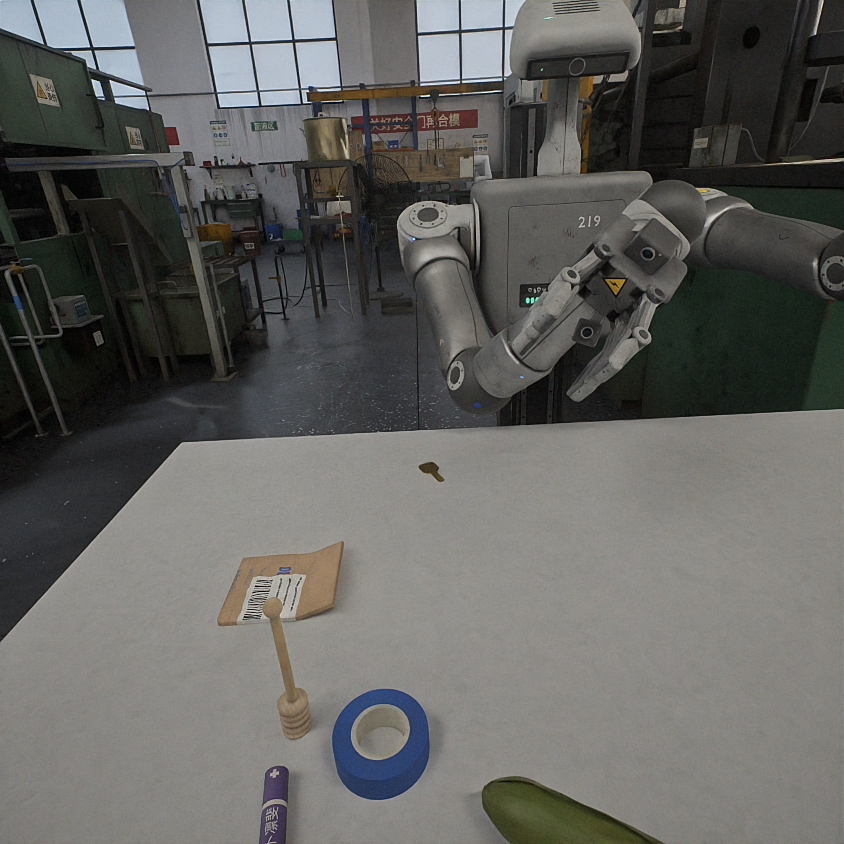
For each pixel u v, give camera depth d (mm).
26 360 2878
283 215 11099
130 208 3045
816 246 700
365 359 3615
